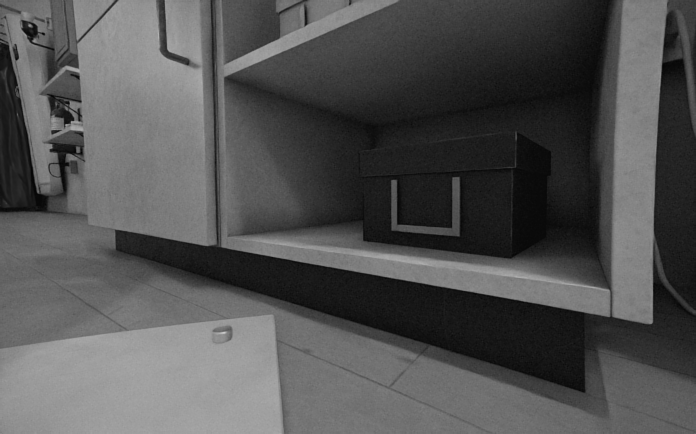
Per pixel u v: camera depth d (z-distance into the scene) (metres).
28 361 0.262
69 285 0.518
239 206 0.476
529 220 0.347
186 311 0.393
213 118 0.463
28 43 2.581
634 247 0.188
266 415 0.190
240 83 0.474
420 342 0.306
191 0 0.458
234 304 0.417
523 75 0.454
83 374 0.239
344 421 0.200
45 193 2.756
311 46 0.359
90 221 0.809
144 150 0.584
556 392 0.230
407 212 0.363
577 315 0.230
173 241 0.634
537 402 0.219
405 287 0.315
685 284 0.487
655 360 0.277
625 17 0.189
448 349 0.290
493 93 0.534
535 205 0.370
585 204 0.535
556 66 0.425
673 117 0.489
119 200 0.676
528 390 0.232
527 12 0.298
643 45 0.184
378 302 0.336
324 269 0.382
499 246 0.295
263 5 0.507
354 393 0.228
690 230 0.482
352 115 0.676
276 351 0.268
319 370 0.259
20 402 0.212
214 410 0.195
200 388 0.217
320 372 0.256
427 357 0.278
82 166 2.486
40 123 2.617
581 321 0.229
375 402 0.218
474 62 0.407
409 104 0.596
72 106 2.578
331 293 0.376
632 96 0.187
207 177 0.457
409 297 0.313
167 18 0.506
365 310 0.347
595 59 0.407
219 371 0.237
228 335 0.286
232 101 0.463
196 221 0.473
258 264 0.463
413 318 0.311
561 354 0.237
